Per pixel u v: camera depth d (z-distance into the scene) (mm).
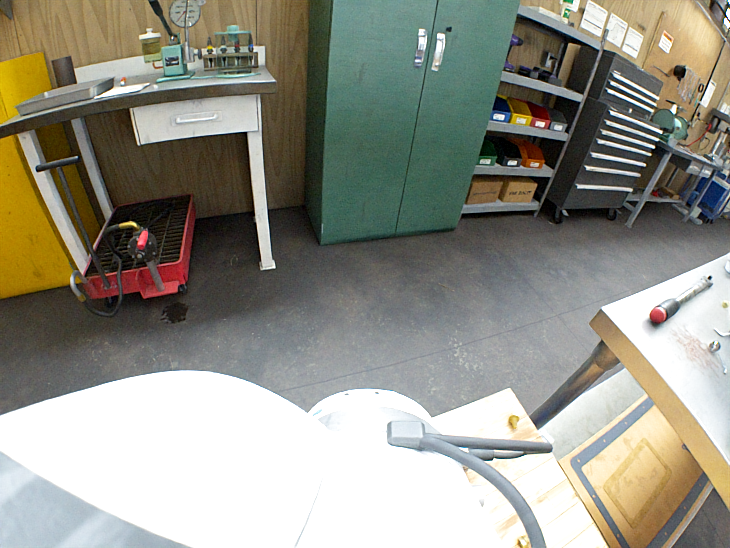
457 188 1802
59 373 988
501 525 350
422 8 1055
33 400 877
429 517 57
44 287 1272
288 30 1318
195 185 1709
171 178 1622
